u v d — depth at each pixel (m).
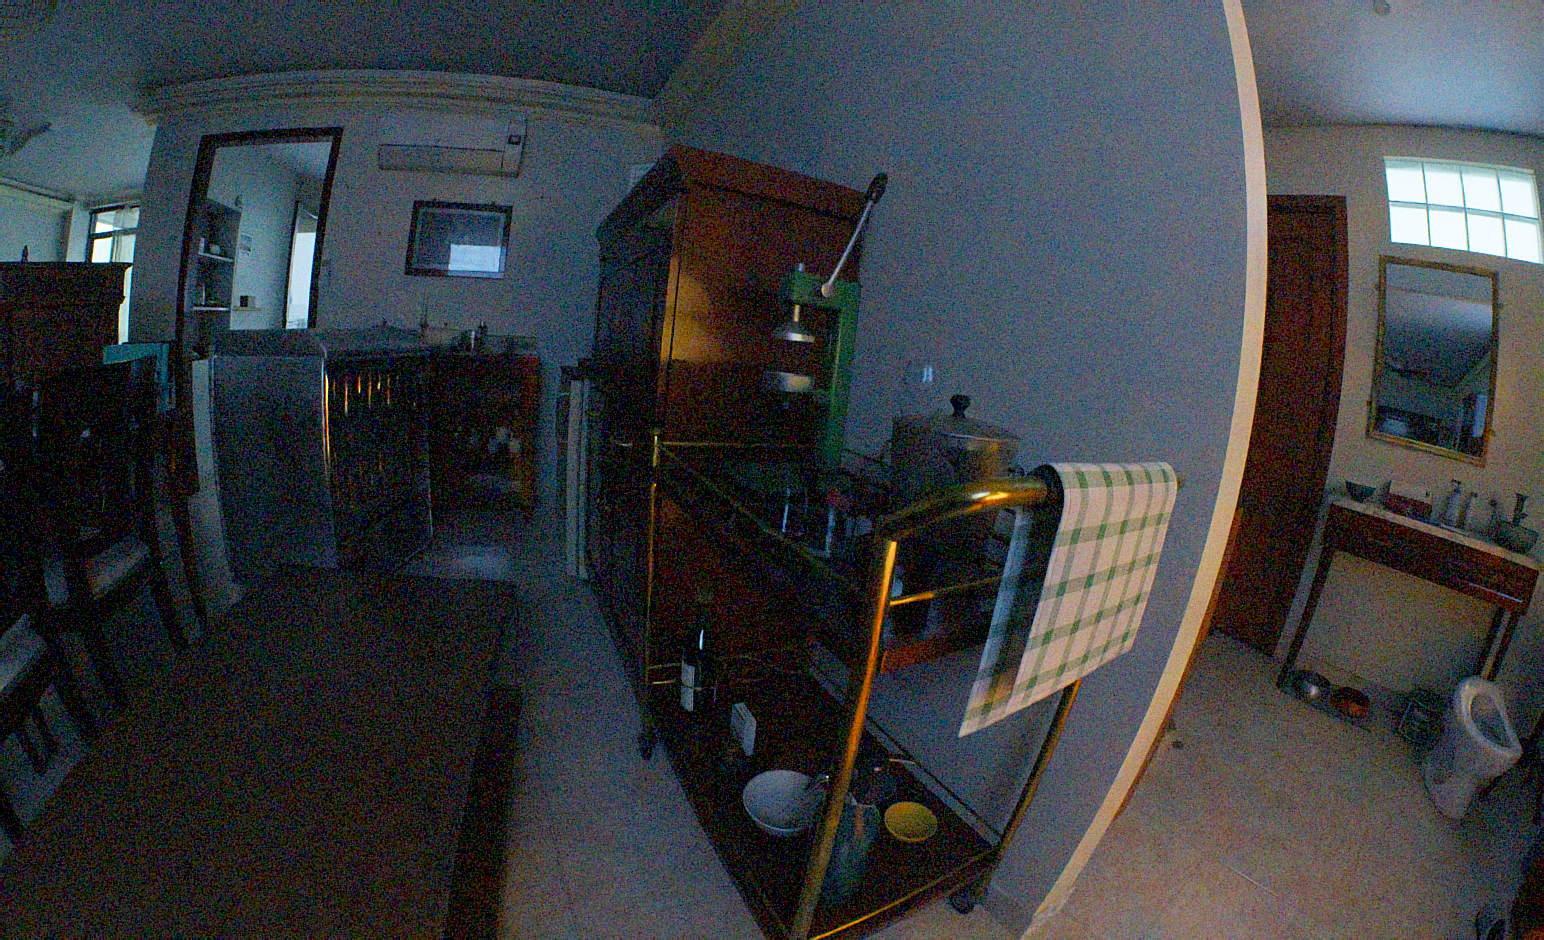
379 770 0.485
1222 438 0.535
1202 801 0.974
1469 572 0.775
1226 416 0.529
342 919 0.273
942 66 0.939
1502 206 0.631
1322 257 1.500
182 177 1.544
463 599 0.961
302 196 3.555
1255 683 1.508
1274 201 1.648
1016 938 0.691
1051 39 0.696
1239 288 0.501
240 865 0.260
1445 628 0.955
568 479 1.959
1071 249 0.730
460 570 1.981
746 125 1.829
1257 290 0.521
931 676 0.995
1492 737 0.493
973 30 0.849
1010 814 0.779
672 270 1.012
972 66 0.867
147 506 0.711
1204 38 0.461
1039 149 0.761
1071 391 0.746
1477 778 0.450
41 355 0.692
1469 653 0.823
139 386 0.638
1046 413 0.788
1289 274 1.664
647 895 0.777
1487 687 0.579
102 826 0.163
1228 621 1.939
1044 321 0.786
